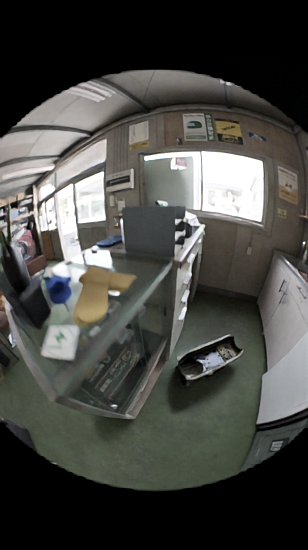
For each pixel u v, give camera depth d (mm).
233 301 1617
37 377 117
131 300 323
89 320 244
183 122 751
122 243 723
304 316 459
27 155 705
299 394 171
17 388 412
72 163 1819
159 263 546
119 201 1669
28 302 179
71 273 2403
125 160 1301
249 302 1568
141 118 826
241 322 1294
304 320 451
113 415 270
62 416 426
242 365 855
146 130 951
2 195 1245
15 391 367
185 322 1380
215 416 522
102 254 655
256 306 1483
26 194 2224
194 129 781
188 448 319
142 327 818
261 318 1274
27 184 1926
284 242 1025
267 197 909
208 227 1407
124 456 252
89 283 360
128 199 1609
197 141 881
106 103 409
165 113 706
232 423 424
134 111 716
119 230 1915
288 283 762
